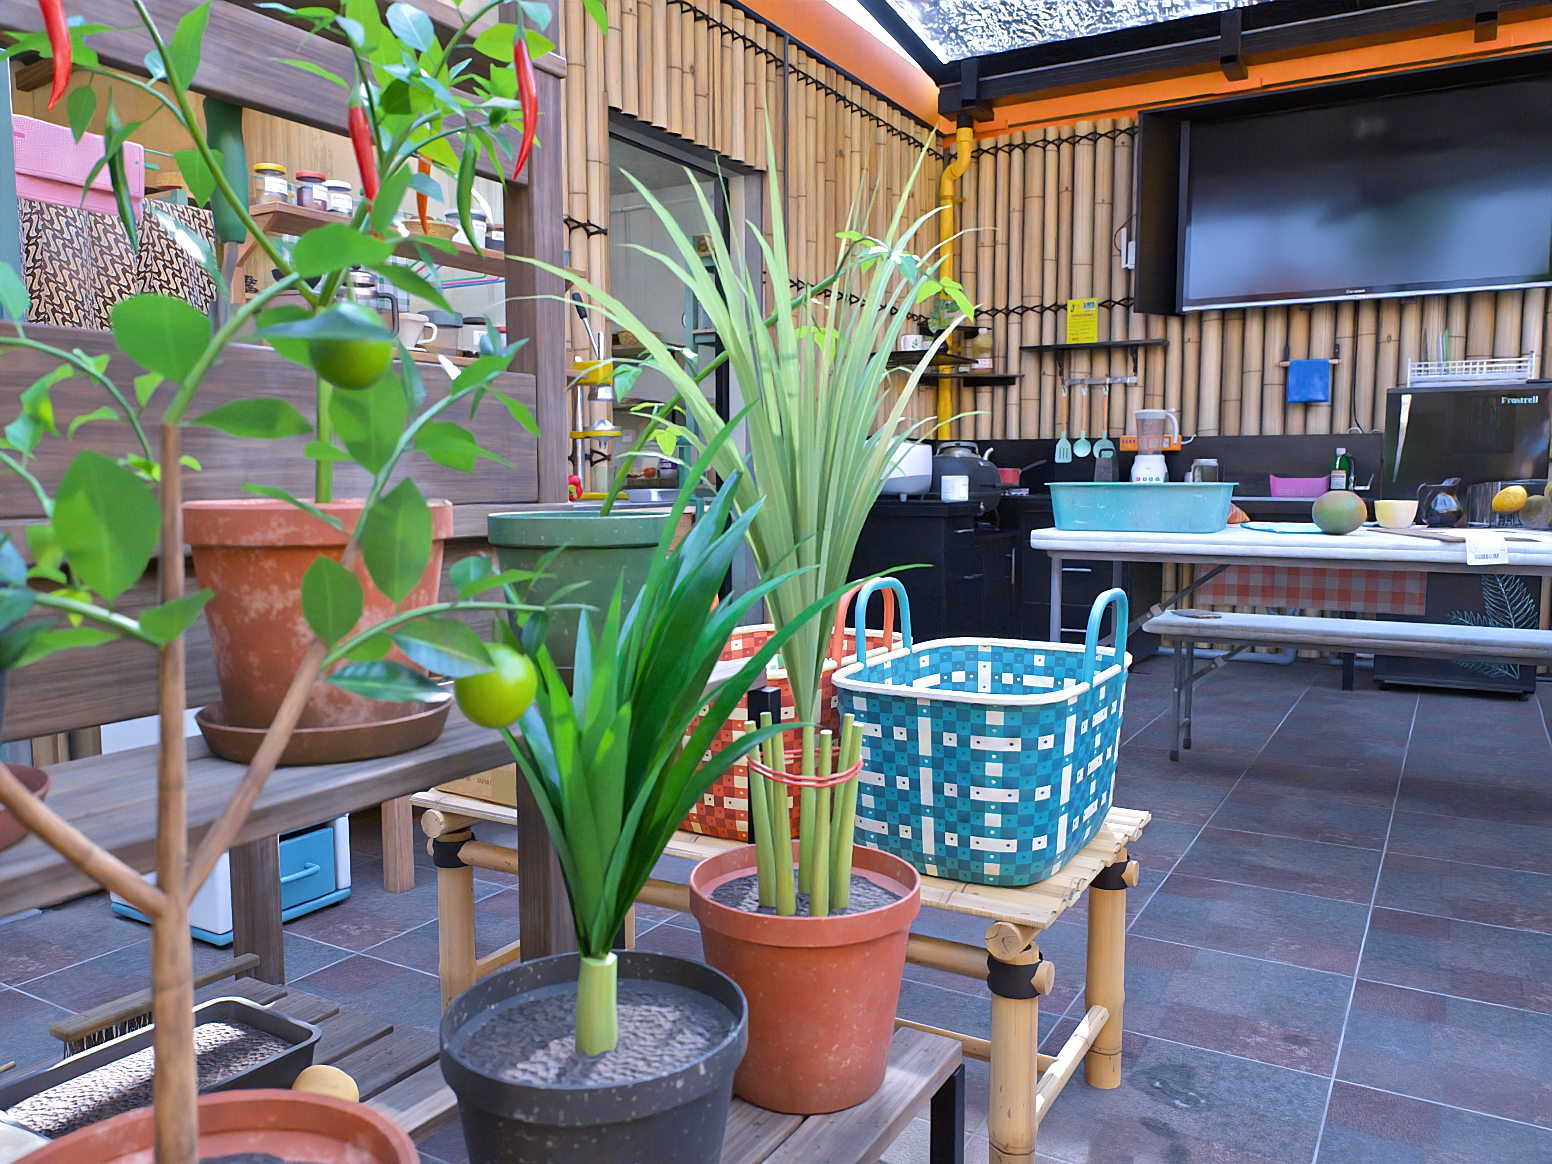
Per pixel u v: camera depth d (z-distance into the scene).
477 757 0.790
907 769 1.387
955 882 1.394
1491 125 4.790
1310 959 2.145
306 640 0.727
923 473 4.845
